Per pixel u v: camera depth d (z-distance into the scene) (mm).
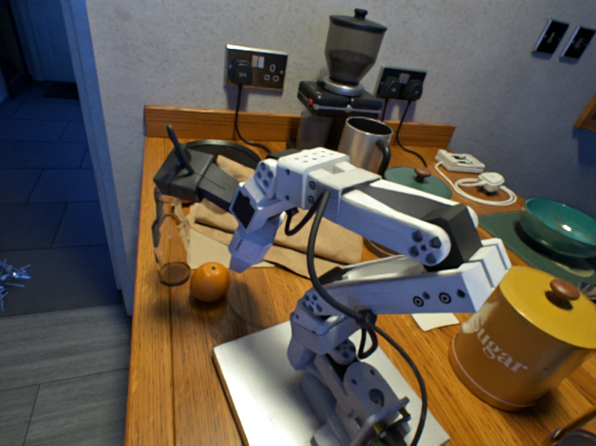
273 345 377
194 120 784
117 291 1509
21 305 1374
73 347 1271
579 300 349
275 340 382
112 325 1371
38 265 1551
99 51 665
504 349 345
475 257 185
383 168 600
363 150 622
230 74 742
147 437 299
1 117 2641
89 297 1459
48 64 3357
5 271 1494
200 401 331
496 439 350
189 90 759
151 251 484
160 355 362
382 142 600
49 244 1665
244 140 823
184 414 319
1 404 1083
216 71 752
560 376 334
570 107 1163
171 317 402
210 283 400
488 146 1158
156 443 296
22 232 1699
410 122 986
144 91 733
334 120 773
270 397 330
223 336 393
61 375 1184
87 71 852
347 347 302
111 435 1065
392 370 377
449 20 843
